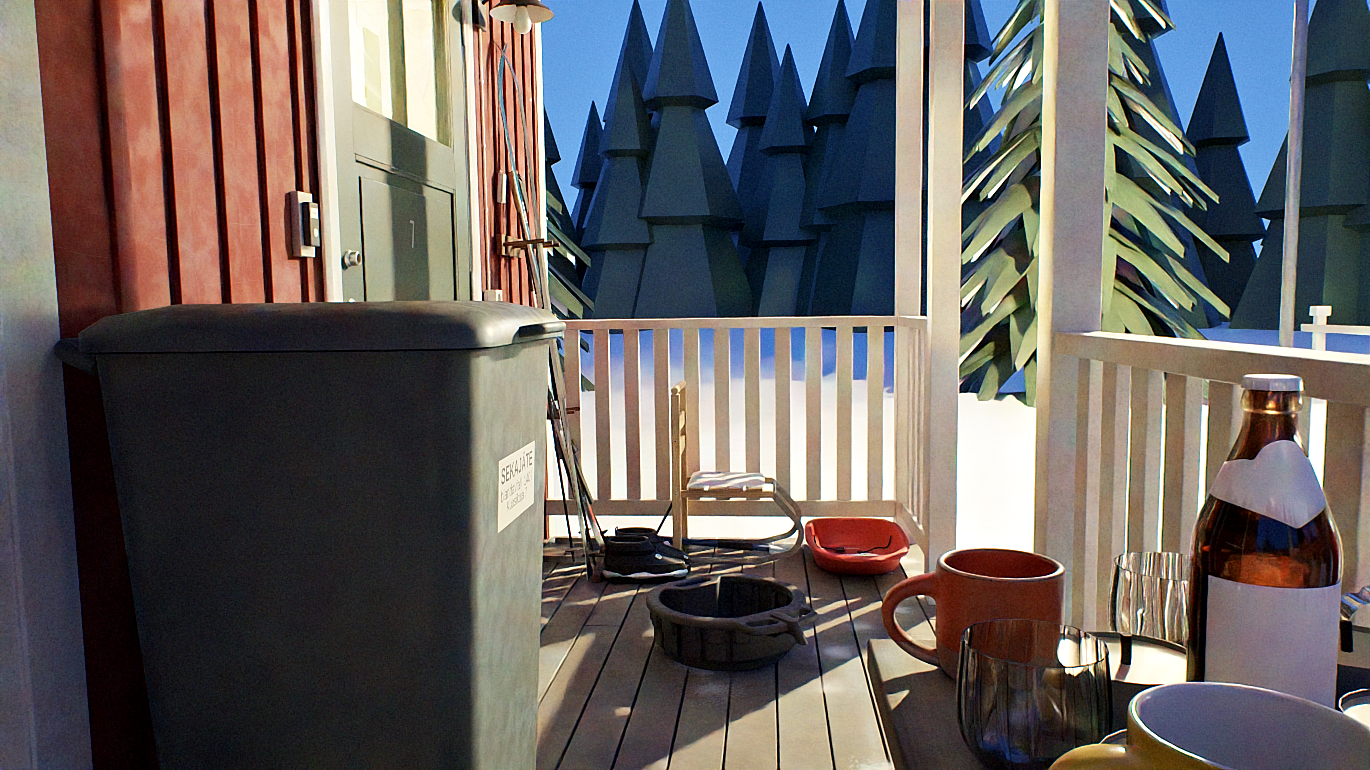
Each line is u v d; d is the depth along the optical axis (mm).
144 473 1210
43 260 1249
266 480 1197
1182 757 346
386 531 1193
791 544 3946
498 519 1309
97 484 1372
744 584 2942
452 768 1239
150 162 1494
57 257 1281
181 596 1231
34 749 1232
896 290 3865
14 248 1201
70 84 1324
